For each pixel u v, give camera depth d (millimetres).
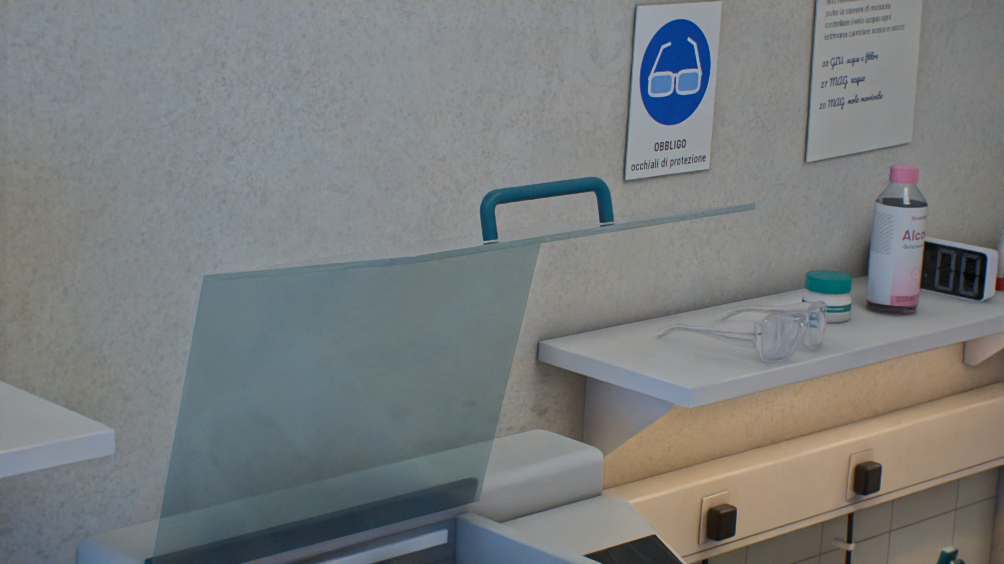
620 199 2490
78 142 1976
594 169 2450
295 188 2160
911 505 3019
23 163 1941
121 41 1986
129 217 2031
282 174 2145
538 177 2391
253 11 2082
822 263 2774
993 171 2999
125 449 2080
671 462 2646
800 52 2660
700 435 2674
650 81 2479
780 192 2687
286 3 2107
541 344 2437
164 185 2051
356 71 2184
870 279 2651
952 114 2906
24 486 2009
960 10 2872
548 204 2411
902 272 2627
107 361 2046
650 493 2558
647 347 2438
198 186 2078
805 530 2860
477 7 2280
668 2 2480
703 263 2613
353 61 2179
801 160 2703
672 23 2485
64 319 2003
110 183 2009
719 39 2553
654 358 2395
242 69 2086
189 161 2065
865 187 2805
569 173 2424
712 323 2556
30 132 1940
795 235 2725
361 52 2184
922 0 2803
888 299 2635
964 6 2876
